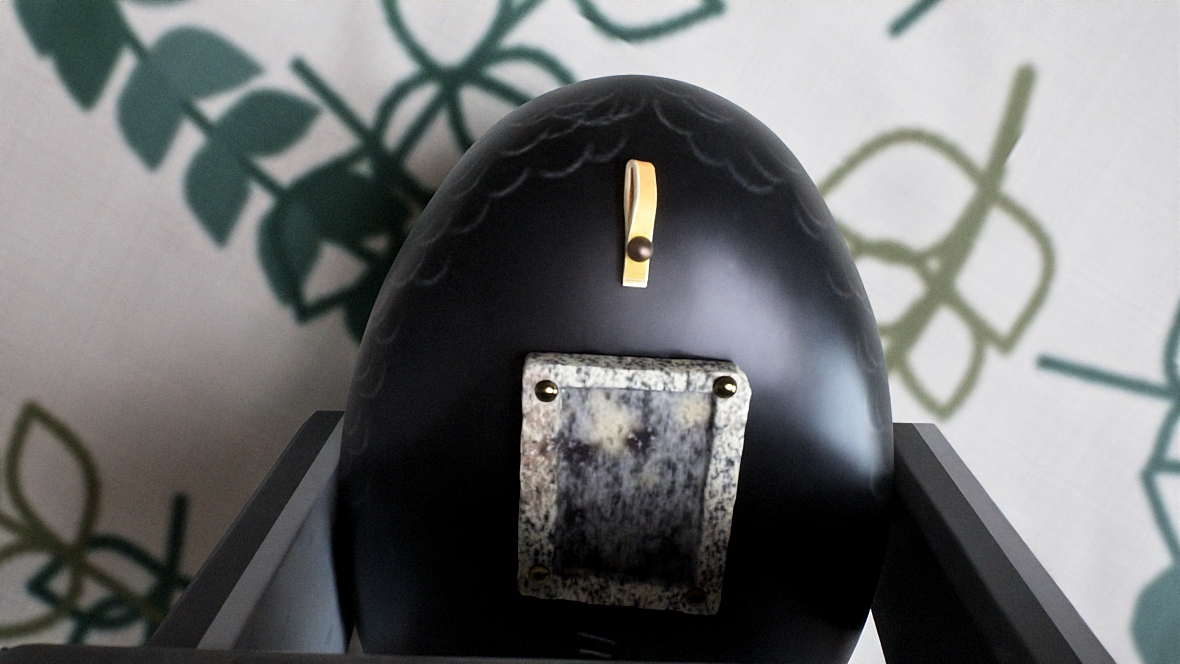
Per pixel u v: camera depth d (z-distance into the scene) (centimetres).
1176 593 16.5
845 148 15.7
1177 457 16.2
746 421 9.8
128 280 16.0
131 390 16.2
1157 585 16.4
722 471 9.6
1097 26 15.4
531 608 10.6
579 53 15.5
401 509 10.5
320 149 15.7
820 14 15.4
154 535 16.5
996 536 9.9
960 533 9.9
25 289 16.0
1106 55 15.5
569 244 9.4
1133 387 16.1
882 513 10.8
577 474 9.8
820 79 15.5
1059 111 15.6
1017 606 8.7
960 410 16.1
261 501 10.4
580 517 10.0
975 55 15.5
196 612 8.5
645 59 15.5
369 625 11.3
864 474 10.4
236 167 15.8
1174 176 15.7
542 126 9.8
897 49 15.5
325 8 15.5
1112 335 16.0
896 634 11.1
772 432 9.9
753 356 9.6
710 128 9.7
